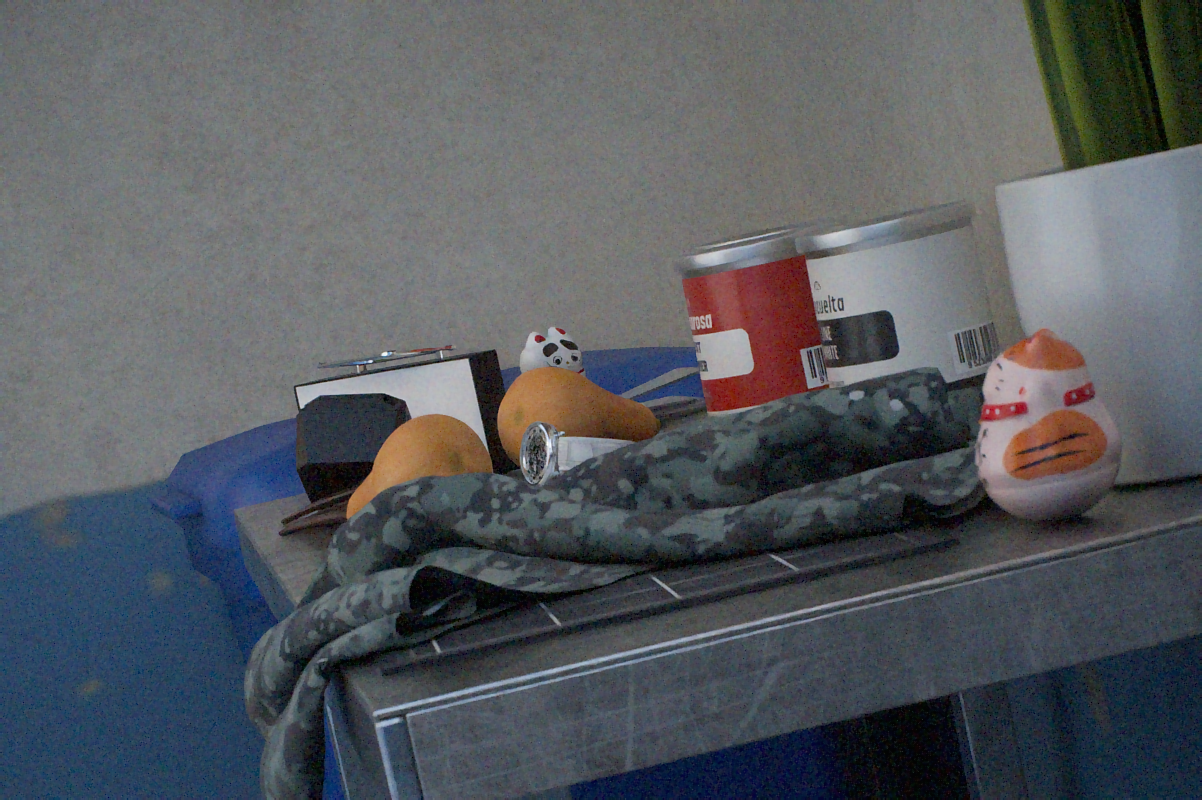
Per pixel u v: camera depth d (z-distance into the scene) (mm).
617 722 1302
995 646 1319
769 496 1582
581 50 3202
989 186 2414
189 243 3169
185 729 3204
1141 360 1426
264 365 3187
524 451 2062
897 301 2008
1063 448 1373
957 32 2405
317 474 2129
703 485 1569
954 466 1512
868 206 2790
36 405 3163
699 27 3215
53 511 3172
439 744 1294
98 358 3167
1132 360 1428
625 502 1590
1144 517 1355
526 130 3202
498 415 2147
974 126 2417
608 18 3203
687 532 1496
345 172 3183
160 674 3197
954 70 2435
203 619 3198
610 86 3209
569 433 2118
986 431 1392
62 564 3177
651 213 3223
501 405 2145
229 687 3206
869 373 2021
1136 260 1414
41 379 3161
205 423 3184
